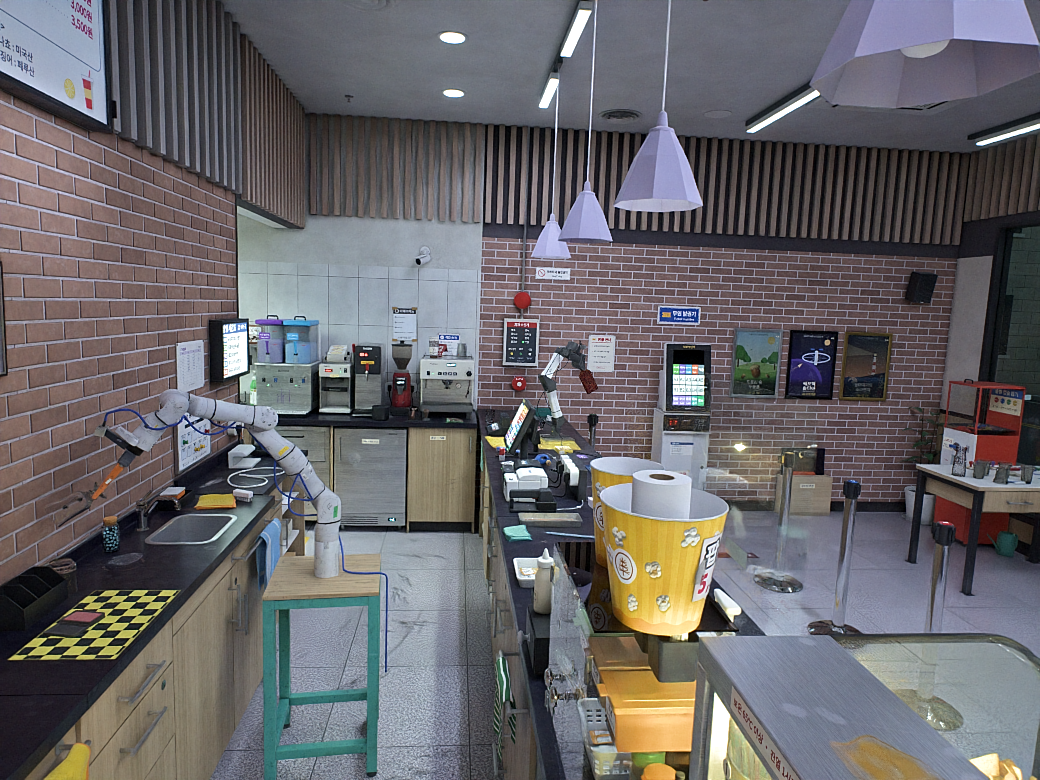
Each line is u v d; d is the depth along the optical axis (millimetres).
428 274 5634
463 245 5628
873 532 5662
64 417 2191
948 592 4471
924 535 5632
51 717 1433
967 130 5183
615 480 1229
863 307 6002
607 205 5690
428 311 5673
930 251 5990
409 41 3808
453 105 5016
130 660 1723
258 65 4083
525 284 5715
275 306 5559
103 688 1591
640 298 5816
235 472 3458
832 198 5852
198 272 3301
